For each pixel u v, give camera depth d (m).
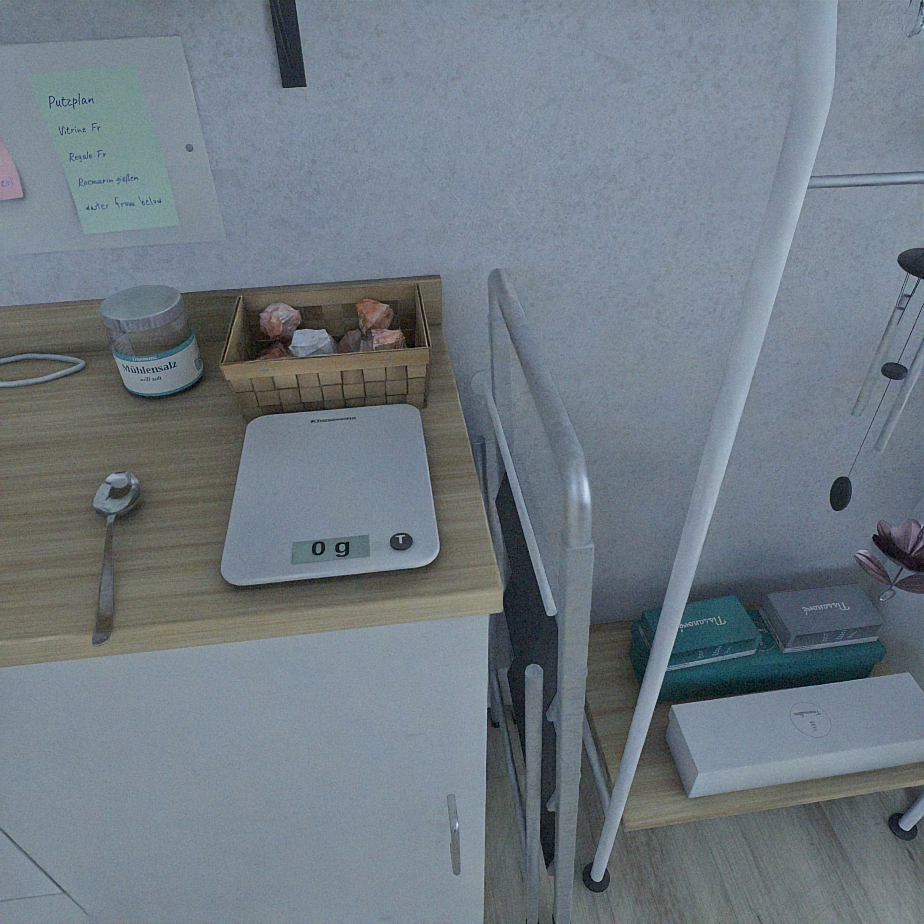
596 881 1.175
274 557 0.536
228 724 0.632
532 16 0.681
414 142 0.741
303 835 0.792
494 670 1.283
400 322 0.807
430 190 0.776
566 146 0.765
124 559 0.561
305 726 0.651
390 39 0.678
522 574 0.858
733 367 0.533
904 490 1.203
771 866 1.199
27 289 0.784
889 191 0.847
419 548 0.542
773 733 1.039
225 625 0.516
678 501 1.144
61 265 0.773
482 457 0.960
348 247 0.804
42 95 0.659
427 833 0.831
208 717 0.621
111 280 0.791
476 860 0.901
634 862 1.209
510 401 0.908
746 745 1.025
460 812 0.807
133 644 0.516
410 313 0.802
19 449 0.677
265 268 0.807
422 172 0.762
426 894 0.954
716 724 1.052
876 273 0.919
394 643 0.589
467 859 0.896
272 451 0.640
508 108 0.732
